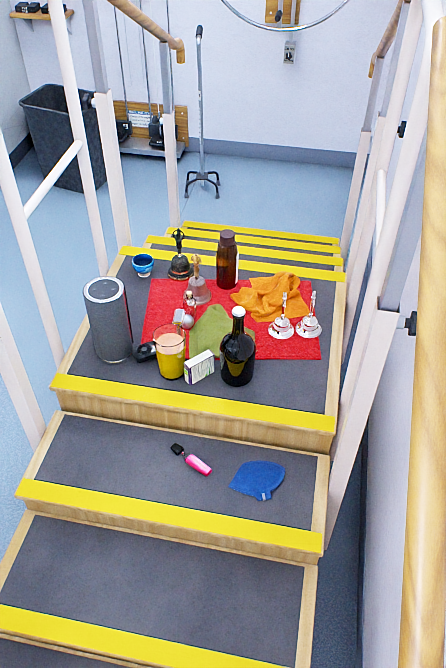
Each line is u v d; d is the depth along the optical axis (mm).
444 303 648
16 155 3594
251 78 3324
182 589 1403
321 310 1794
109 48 3364
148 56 3352
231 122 3537
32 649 1404
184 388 1579
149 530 1500
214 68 3326
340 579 1821
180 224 3166
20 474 2086
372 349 1101
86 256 2971
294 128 3485
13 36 3371
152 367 1632
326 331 1730
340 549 1889
